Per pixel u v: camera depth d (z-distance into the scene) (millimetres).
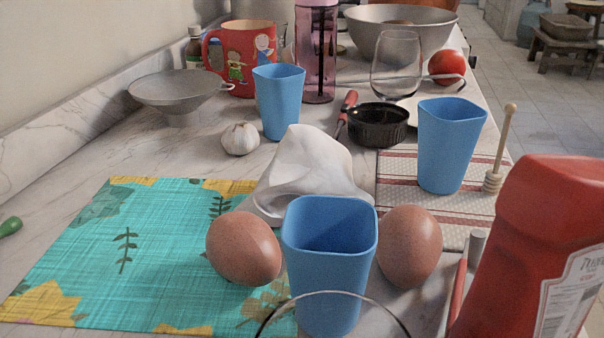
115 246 412
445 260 395
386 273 351
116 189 501
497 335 224
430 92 785
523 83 3409
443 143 439
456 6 1134
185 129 648
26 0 500
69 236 425
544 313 215
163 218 451
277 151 457
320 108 718
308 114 696
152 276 377
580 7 3852
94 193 496
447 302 351
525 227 205
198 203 475
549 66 3821
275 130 595
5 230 419
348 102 694
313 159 456
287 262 280
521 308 214
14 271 383
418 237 344
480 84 3385
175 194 491
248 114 697
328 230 325
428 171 470
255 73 567
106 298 354
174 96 690
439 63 778
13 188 488
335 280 271
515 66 3815
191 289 364
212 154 578
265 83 556
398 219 357
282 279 374
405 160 557
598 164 234
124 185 508
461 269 334
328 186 435
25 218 453
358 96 767
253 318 337
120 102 674
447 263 392
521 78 3519
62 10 558
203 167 548
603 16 4378
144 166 550
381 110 639
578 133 2597
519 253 211
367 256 262
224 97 766
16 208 469
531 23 4202
